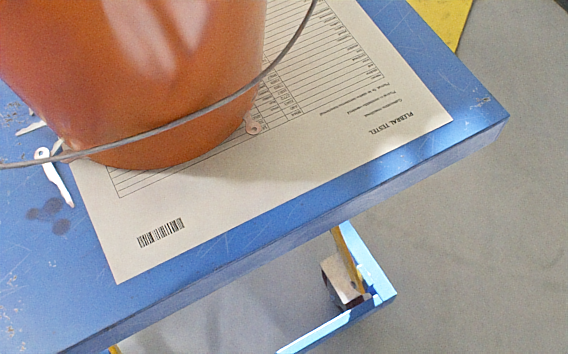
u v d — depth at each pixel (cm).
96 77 31.6
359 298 105.7
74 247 41.9
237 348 112.7
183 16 29.7
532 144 133.7
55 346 38.5
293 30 51.5
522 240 122.3
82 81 31.9
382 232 123.9
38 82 32.6
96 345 40.6
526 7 154.4
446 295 116.9
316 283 118.7
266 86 48.5
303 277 119.4
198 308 116.7
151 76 32.7
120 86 32.8
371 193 44.5
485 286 117.6
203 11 30.4
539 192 127.7
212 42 33.3
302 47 50.5
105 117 35.9
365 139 45.8
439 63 49.4
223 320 115.4
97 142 39.7
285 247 44.3
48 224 42.8
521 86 141.8
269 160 45.0
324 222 44.3
